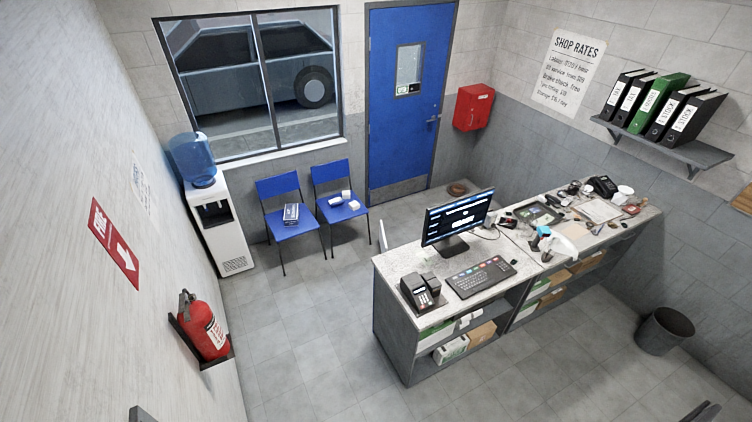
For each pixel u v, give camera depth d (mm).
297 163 3189
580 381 2509
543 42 2990
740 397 2437
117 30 2037
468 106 3488
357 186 3724
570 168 3123
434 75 3297
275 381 2480
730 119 2066
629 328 2848
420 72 3218
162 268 1489
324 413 2322
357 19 2642
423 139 3751
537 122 3290
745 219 2143
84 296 782
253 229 3424
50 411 560
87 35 1545
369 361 2603
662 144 2163
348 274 3250
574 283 3080
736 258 2242
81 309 752
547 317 2918
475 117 3606
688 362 2630
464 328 2275
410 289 1837
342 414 2319
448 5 2921
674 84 2095
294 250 3480
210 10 2185
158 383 1033
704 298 2476
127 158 1521
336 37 2728
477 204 2044
